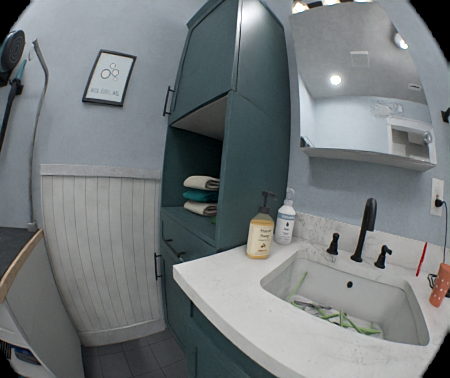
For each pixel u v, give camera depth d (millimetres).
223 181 406
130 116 624
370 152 300
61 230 441
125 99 585
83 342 437
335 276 383
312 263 458
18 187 239
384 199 335
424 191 175
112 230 637
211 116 596
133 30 477
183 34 684
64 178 440
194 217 663
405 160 206
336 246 426
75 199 492
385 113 230
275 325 178
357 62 260
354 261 355
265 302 233
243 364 191
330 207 521
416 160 160
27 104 194
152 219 786
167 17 571
